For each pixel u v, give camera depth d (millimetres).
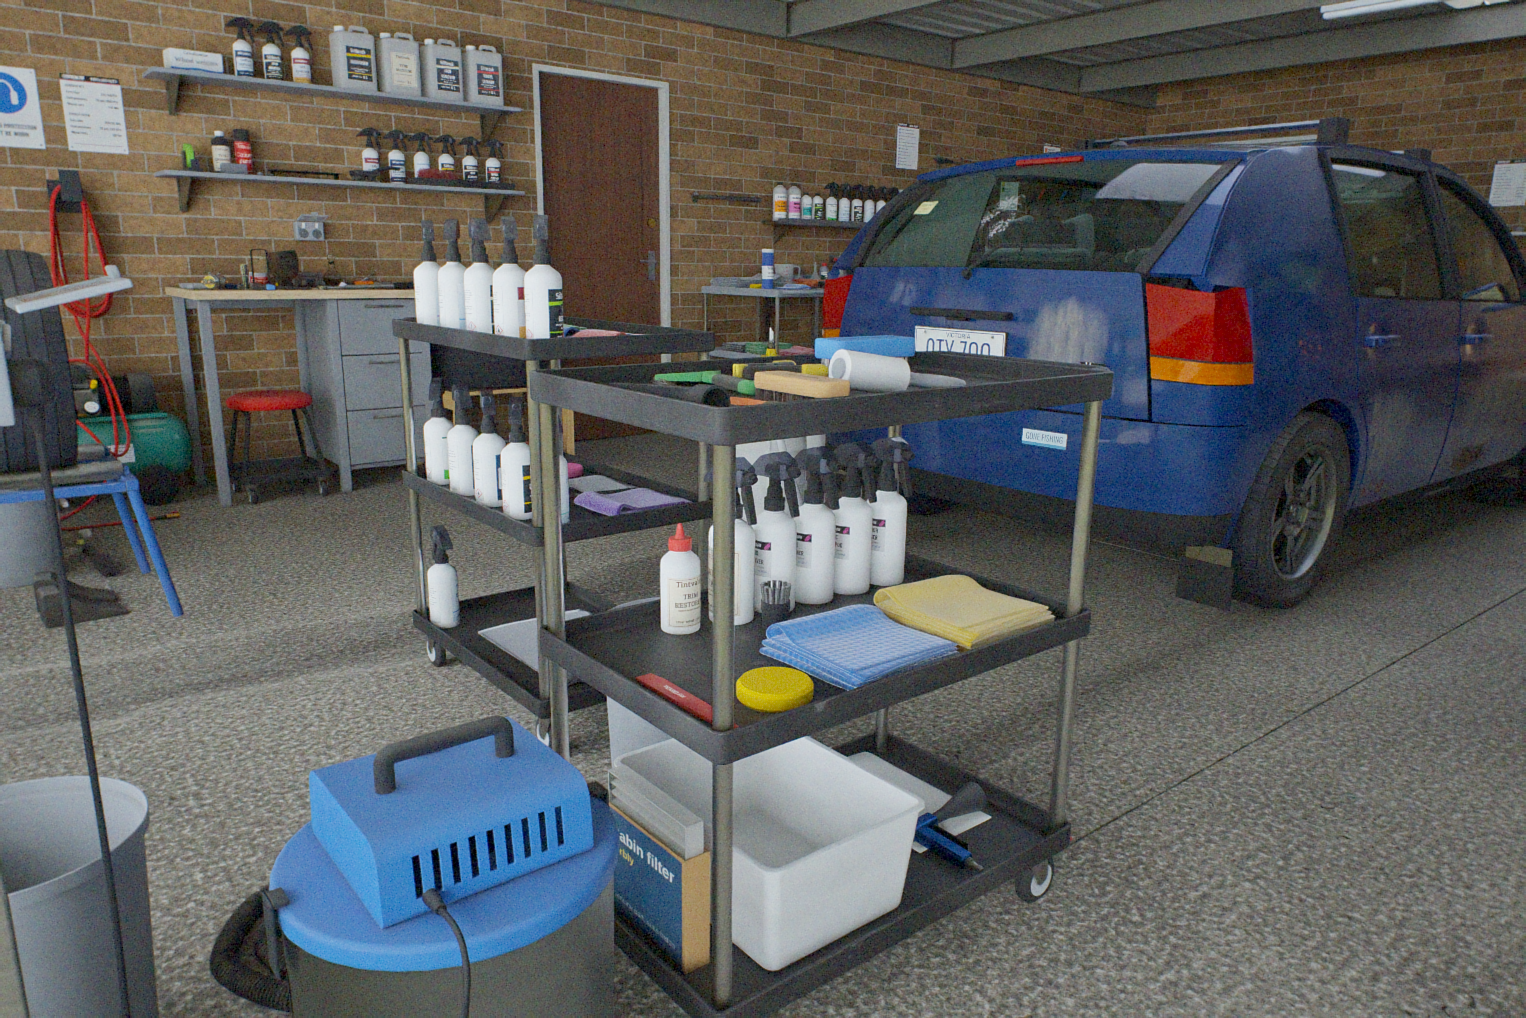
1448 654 2931
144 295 4537
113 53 4302
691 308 6359
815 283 6331
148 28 4361
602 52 5668
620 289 6069
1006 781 2168
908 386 1563
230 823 1959
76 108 4258
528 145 5505
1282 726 2451
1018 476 3218
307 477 4547
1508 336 4095
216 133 4520
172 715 2412
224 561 3621
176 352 4656
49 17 4149
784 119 6527
